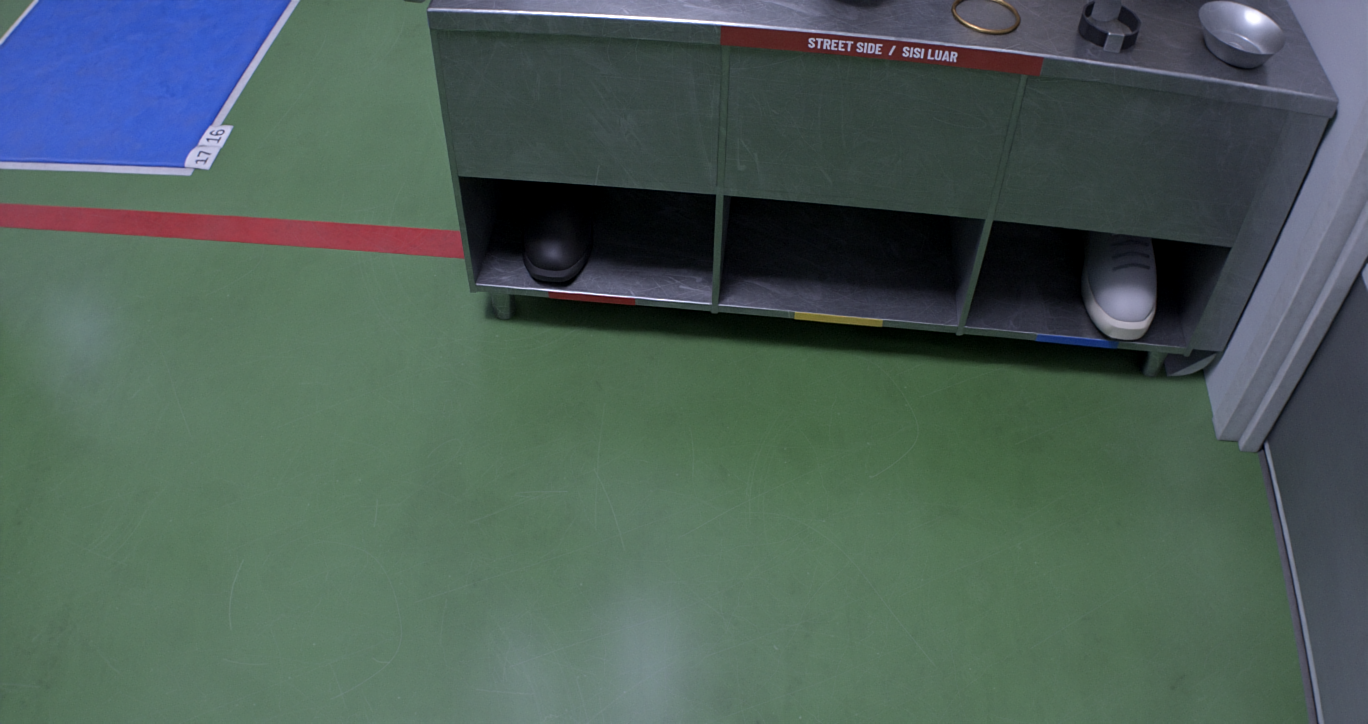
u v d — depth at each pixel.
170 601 1.147
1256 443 1.259
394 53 1.801
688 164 1.181
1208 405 1.321
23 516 1.211
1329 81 1.019
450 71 1.126
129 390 1.338
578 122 1.157
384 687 1.091
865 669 1.106
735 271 1.363
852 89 1.087
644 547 1.202
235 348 1.384
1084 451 1.279
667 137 1.158
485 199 1.361
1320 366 1.131
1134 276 1.269
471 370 1.361
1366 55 0.953
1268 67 1.028
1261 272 1.198
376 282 1.458
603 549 1.200
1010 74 1.048
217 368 1.363
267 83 1.756
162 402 1.326
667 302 1.335
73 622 1.123
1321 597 1.067
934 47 1.034
